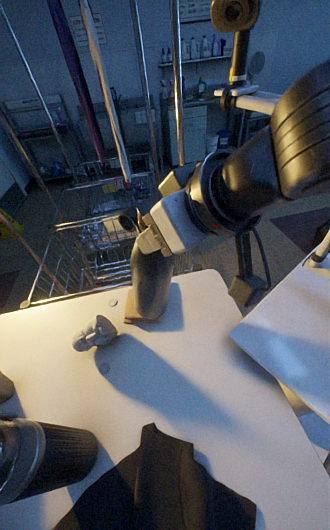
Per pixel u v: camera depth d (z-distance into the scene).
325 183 0.094
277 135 0.103
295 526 0.273
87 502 0.305
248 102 0.337
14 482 0.185
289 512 0.282
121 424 0.370
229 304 0.527
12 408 0.405
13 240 2.410
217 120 3.591
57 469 0.240
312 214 2.212
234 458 0.325
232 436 0.344
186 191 0.164
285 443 0.332
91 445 0.323
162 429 0.360
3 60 2.600
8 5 2.320
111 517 0.292
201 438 0.346
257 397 0.380
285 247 1.885
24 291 1.802
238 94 0.339
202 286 0.578
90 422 0.377
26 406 0.405
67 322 0.535
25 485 0.199
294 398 0.651
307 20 2.920
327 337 0.410
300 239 1.944
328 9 2.884
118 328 0.509
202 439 0.345
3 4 2.308
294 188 0.100
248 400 0.378
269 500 0.291
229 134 3.466
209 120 3.565
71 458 0.265
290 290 0.498
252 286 0.166
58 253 2.148
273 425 0.349
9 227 0.802
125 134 2.947
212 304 0.532
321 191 0.106
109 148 3.052
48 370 0.451
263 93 0.353
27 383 0.436
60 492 0.317
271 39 2.984
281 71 3.281
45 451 0.221
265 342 0.415
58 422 0.381
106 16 2.520
